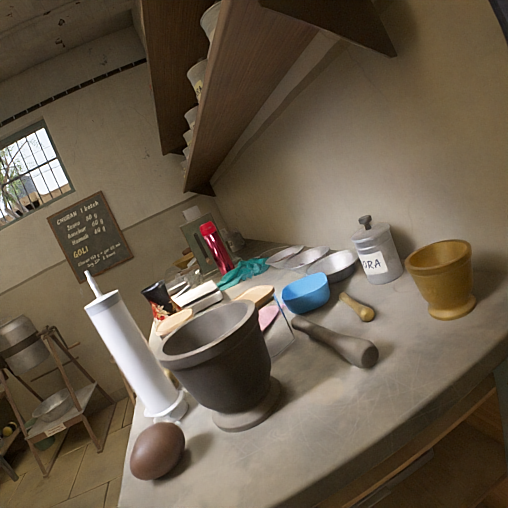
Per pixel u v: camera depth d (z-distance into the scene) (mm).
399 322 447
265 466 304
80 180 2393
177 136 2086
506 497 563
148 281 2591
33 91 2229
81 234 2414
